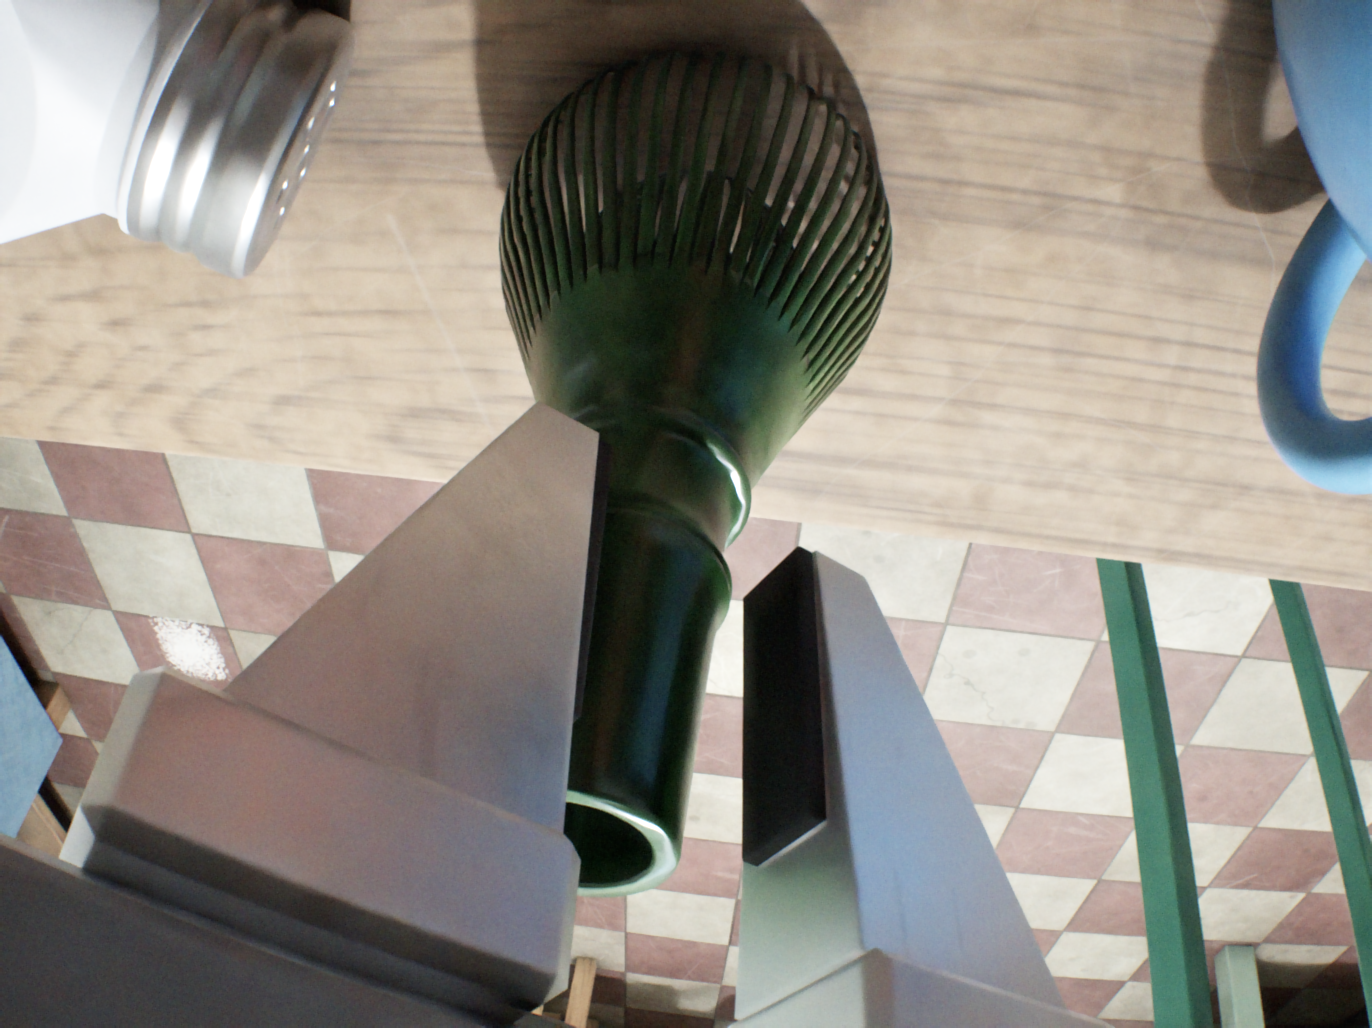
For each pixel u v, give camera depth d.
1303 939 1.917
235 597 1.590
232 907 0.059
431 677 0.077
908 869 0.092
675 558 0.113
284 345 0.207
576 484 0.101
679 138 0.140
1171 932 0.595
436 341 0.202
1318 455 0.135
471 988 0.064
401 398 0.213
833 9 0.150
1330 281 0.148
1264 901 1.827
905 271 0.179
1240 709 1.466
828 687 0.104
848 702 0.103
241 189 0.138
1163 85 0.149
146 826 0.056
